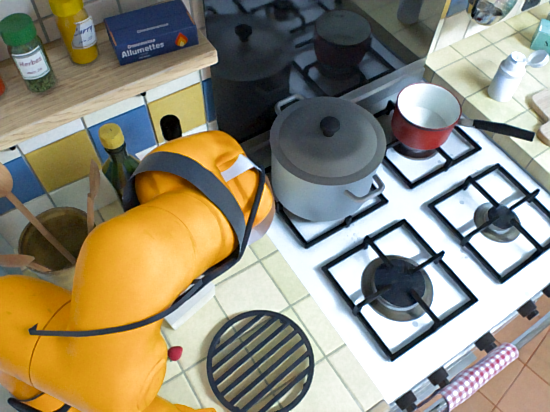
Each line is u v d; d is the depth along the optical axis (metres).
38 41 0.561
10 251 0.945
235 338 0.834
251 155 1.082
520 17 1.362
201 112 0.939
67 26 0.581
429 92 1.112
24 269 0.913
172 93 0.867
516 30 1.328
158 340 0.379
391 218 1.040
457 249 1.003
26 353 0.360
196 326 0.862
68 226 0.838
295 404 0.778
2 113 0.589
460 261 0.989
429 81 1.259
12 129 0.575
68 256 0.849
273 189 1.014
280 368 0.826
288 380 0.816
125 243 0.332
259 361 0.814
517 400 1.663
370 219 1.038
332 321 0.915
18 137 0.583
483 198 1.073
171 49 0.648
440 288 0.956
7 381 0.440
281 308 0.883
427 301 0.937
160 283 0.338
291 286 0.906
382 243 1.007
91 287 0.332
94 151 0.861
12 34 0.528
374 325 0.913
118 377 0.347
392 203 1.061
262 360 0.815
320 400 0.800
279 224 1.026
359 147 0.896
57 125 0.603
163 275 0.340
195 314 0.873
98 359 0.341
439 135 1.045
